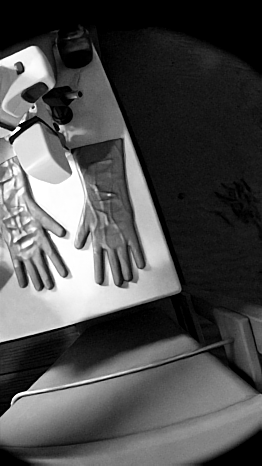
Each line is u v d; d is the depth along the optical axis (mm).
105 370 363
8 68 199
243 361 297
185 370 280
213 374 246
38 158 273
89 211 376
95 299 368
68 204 389
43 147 266
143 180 385
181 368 290
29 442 196
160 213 978
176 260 956
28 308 375
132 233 367
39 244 376
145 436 171
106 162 385
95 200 379
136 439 170
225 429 159
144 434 174
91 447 172
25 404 297
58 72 423
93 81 414
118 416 218
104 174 382
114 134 397
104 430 199
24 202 386
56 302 372
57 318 370
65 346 882
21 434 215
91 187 381
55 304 372
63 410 259
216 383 225
